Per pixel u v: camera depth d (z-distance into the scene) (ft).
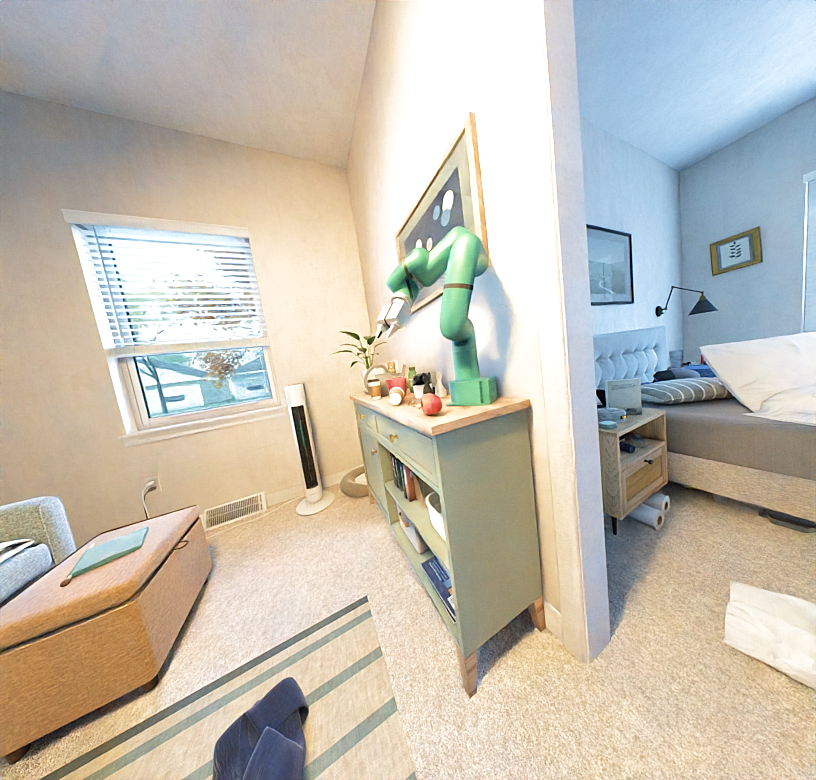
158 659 2.377
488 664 2.186
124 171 4.450
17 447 4.004
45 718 2.005
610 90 5.192
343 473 6.375
